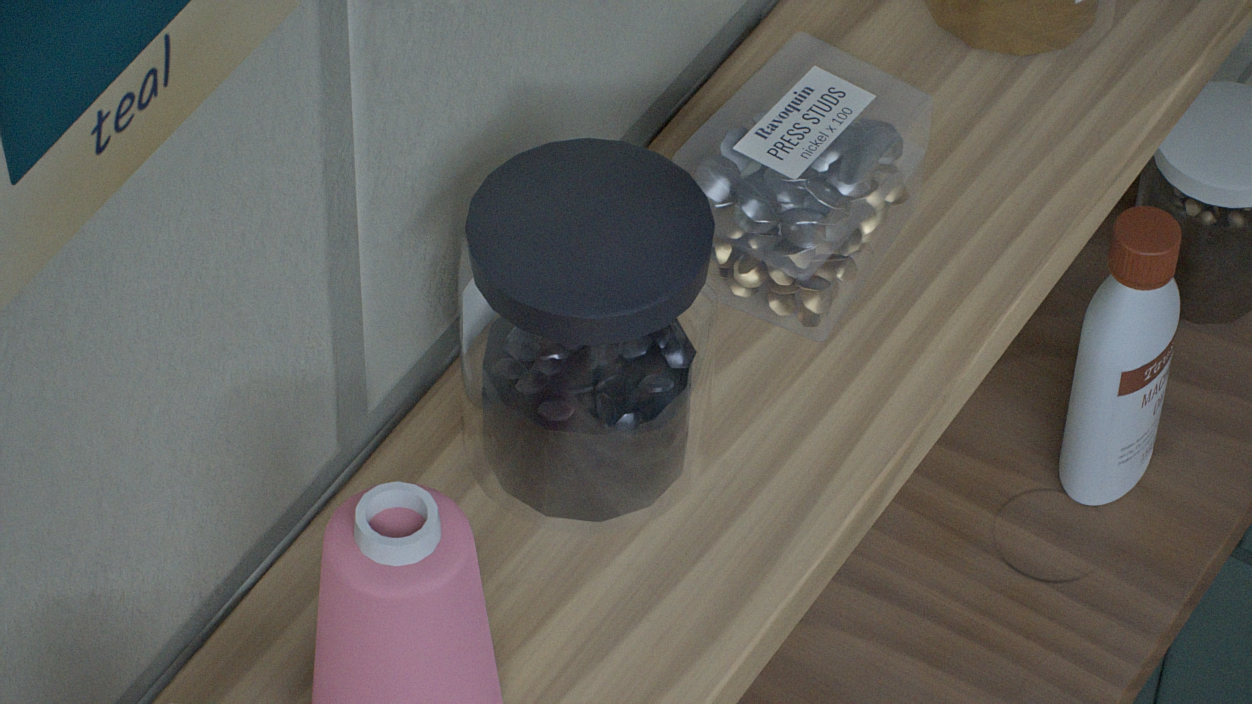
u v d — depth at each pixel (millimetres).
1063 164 1127
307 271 961
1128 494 1537
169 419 926
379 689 917
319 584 1009
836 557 1035
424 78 972
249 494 989
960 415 1562
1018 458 1548
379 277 1002
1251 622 2221
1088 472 1512
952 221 1109
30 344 844
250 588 1015
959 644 1482
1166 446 1555
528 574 1014
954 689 1467
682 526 1027
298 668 989
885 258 1098
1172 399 1573
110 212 851
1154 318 1458
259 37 869
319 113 927
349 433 1034
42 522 888
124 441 909
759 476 1040
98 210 846
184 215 885
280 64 896
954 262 1098
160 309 896
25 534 883
